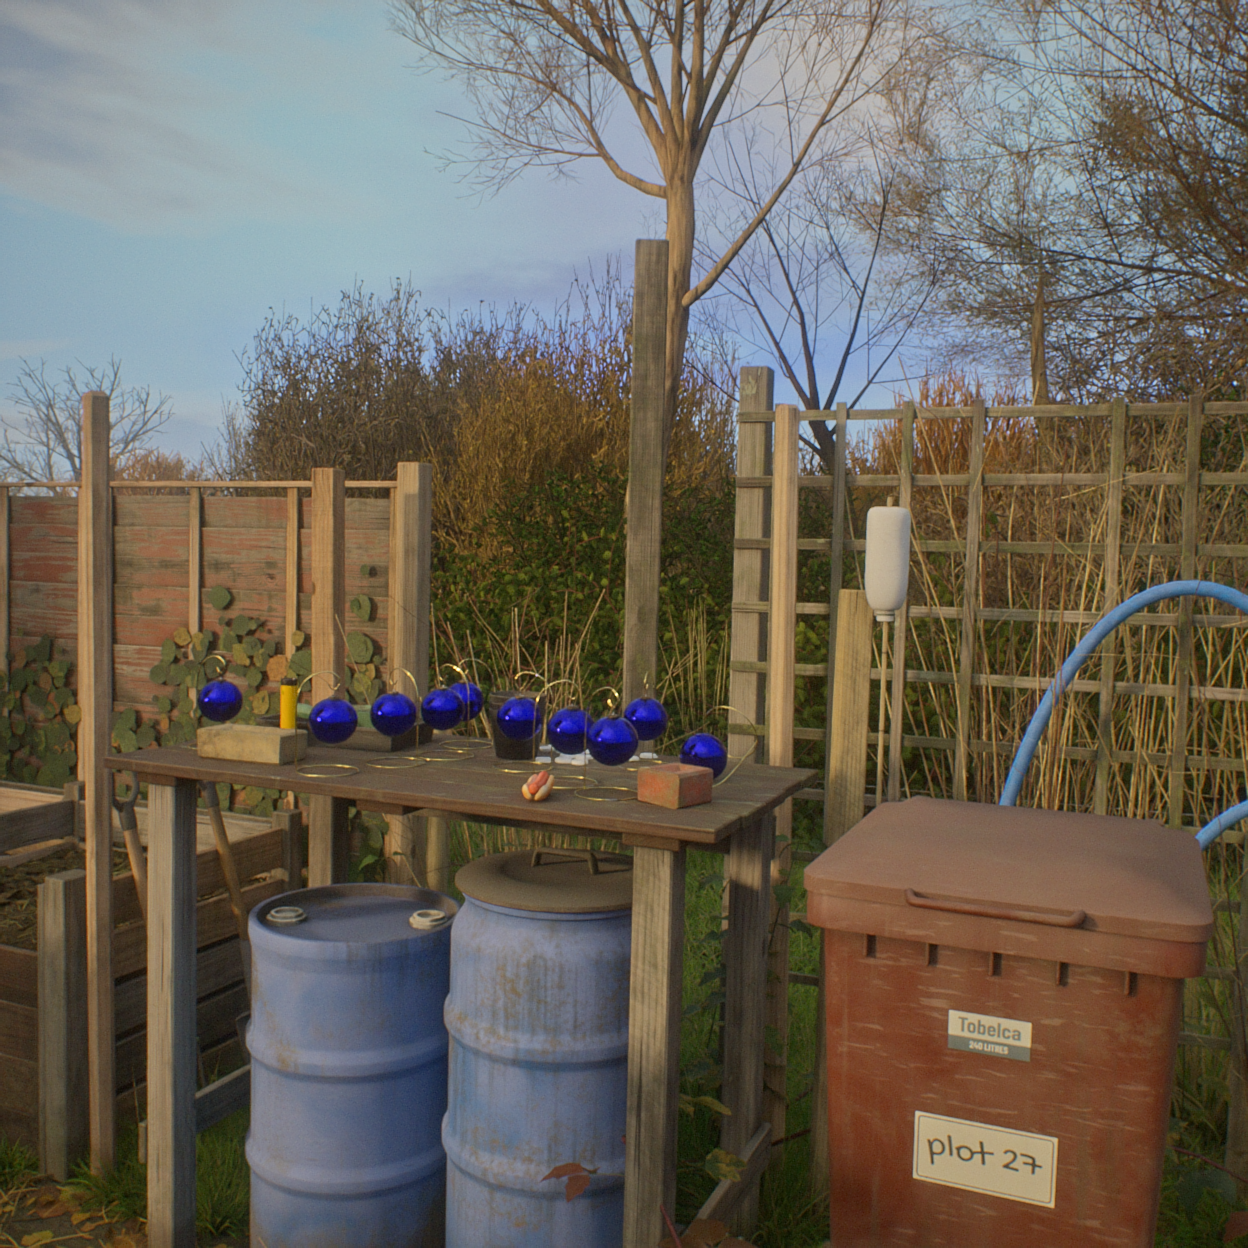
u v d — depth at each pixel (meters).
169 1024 2.649
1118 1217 1.802
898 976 1.901
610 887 2.434
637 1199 2.222
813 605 3.100
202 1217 2.901
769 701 3.143
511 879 2.463
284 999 2.604
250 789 4.143
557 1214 2.367
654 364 3.090
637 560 3.122
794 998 4.409
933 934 1.849
